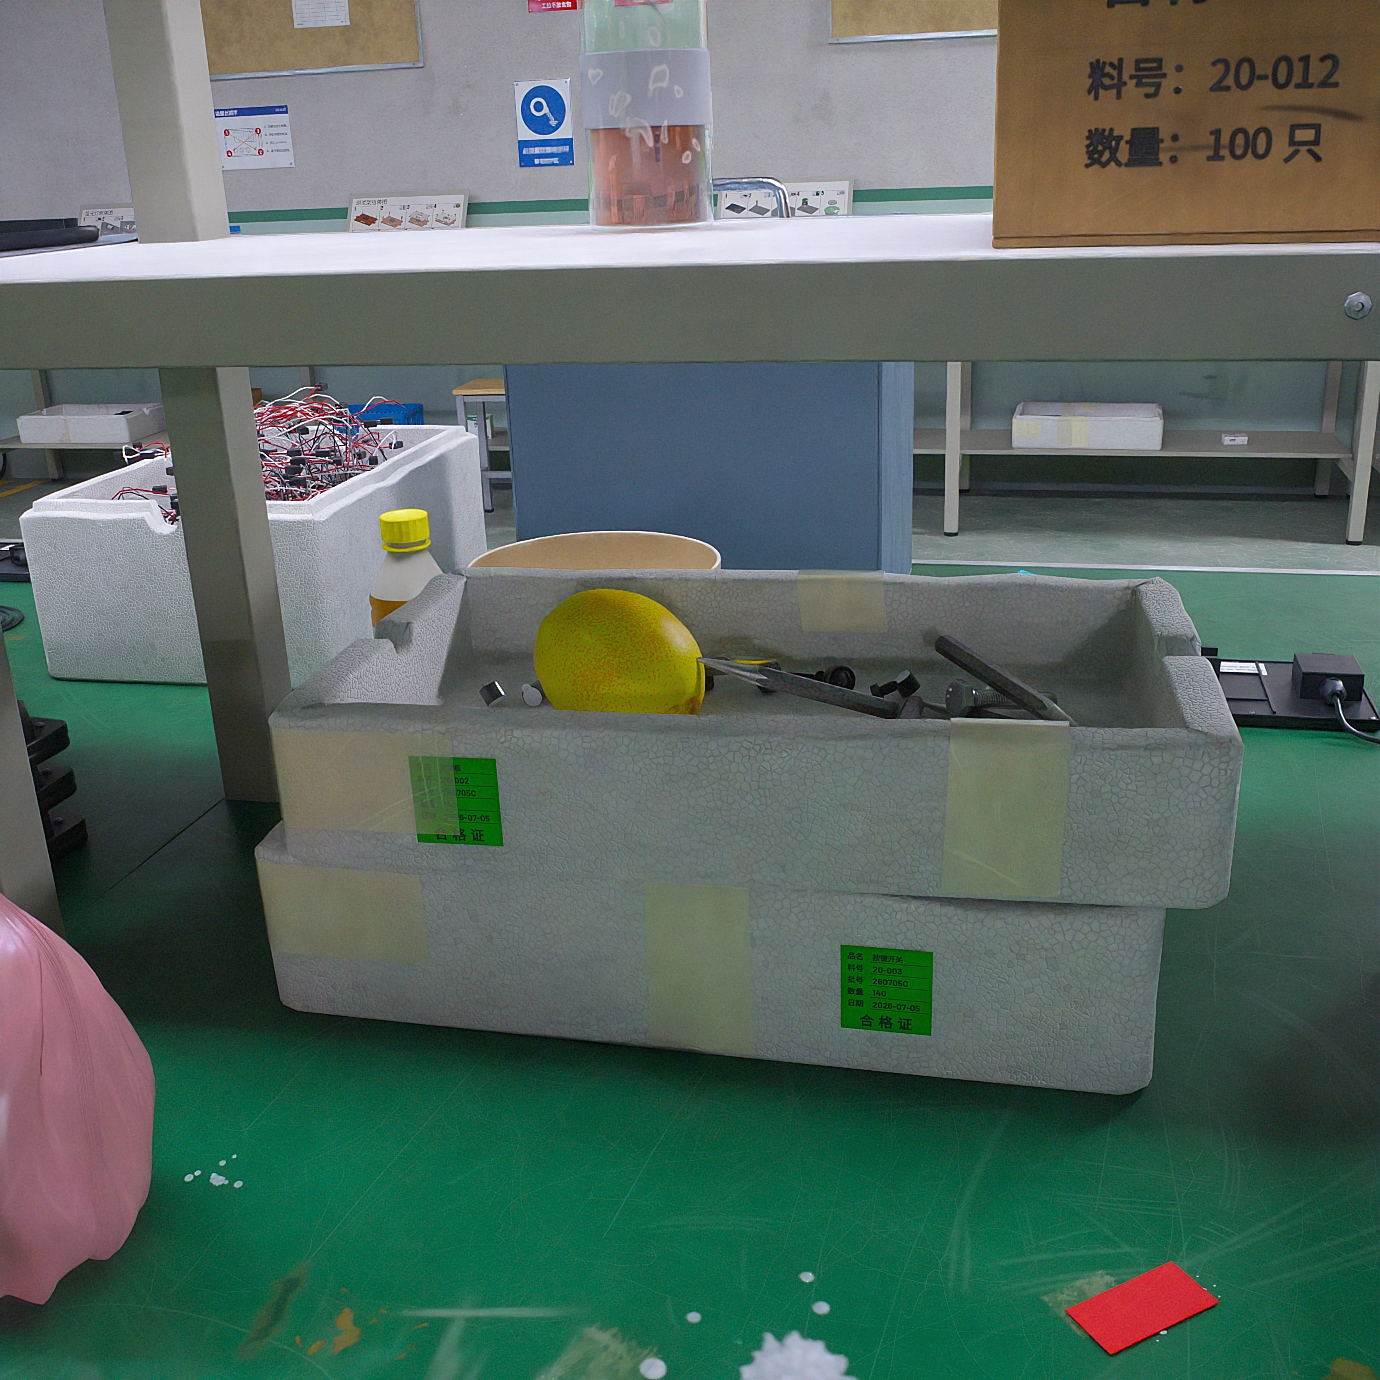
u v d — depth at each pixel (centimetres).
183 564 116.0
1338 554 418.2
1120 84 51.3
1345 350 48.4
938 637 82.3
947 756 60.4
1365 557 414.3
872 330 51.8
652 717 64.0
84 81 536.4
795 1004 66.0
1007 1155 60.7
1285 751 98.9
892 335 51.7
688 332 53.3
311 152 526.2
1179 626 72.4
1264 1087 64.3
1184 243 52.6
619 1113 64.4
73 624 120.2
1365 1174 58.6
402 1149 62.6
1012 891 62.0
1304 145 50.6
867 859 62.7
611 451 117.3
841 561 116.1
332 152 524.4
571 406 116.8
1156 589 78.6
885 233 65.7
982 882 62.1
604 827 64.4
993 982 63.4
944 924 62.9
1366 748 98.8
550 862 65.5
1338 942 75.5
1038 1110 63.5
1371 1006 69.9
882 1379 49.9
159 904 84.4
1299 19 49.4
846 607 82.7
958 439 442.3
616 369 114.9
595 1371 50.7
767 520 116.3
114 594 118.3
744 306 52.5
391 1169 61.4
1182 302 49.1
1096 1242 55.7
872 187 486.8
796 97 482.6
